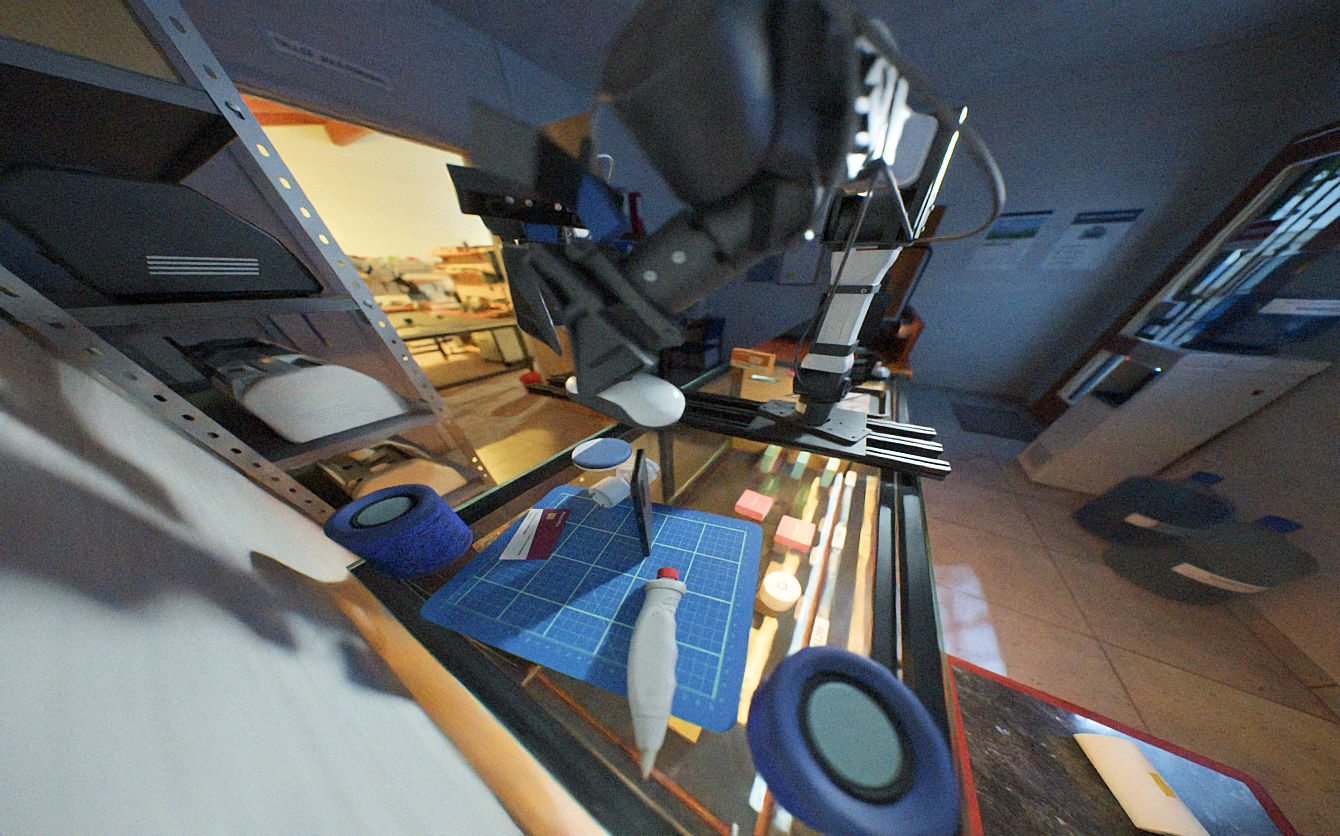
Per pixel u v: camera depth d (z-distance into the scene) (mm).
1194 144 1708
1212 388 1184
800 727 148
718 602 285
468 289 4133
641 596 291
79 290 924
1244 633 980
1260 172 1552
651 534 351
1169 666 898
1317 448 1010
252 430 755
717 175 129
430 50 1336
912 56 1617
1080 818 419
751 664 608
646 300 187
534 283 278
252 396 599
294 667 165
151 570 154
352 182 4136
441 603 285
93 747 77
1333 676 823
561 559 329
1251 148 1643
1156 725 781
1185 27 1432
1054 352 2480
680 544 347
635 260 182
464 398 2889
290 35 1057
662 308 200
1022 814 422
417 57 1313
